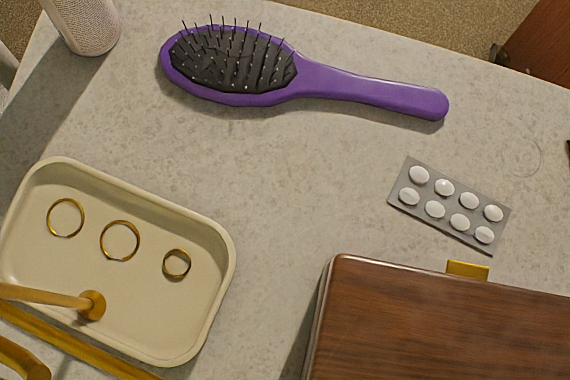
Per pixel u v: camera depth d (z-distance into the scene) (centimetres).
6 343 15.6
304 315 46.3
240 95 47.9
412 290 39.4
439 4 139.5
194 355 43.7
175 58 48.1
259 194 48.0
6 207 47.1
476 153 49.1
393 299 39.3
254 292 46.5
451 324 39.1
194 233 46.4
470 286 39.6
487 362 38.7
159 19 50.5
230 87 47.7
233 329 46.0
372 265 39.7
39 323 22.5
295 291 46.7
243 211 47.7
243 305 46.3
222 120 49.0
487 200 48.2
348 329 38.9
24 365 15.0
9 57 55.5
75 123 48.6
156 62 49.8
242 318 46.1
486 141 49.4
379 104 48.5
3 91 126.2
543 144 49.5
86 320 44.8
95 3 42.8
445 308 39.3
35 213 46.3
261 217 47.6
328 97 48.7
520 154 49.3
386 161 48.8
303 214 47.8
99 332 44.2
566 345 39.0
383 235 47.7
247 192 48.0
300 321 46.2
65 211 46.4
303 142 48.8
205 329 43.8
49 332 22.4
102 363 22.3
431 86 50.1
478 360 38.7
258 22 50.7
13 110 48.7
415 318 39.1
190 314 45.3
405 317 39.1
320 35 50.6
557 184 48.9
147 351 44.5
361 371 38.4
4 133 48.3
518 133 49.6
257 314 46.2
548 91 50.5
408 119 49.5
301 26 50.7
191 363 45.4
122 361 22.5
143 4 50.7
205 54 47.8
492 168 49.0
